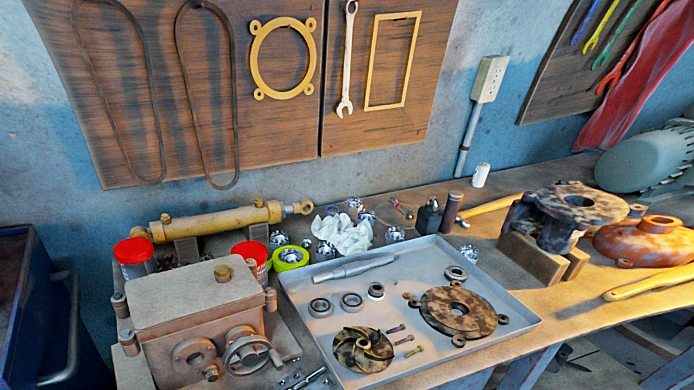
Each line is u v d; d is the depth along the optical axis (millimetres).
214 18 792
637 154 1111
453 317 796
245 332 642
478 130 1249
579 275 927
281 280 886
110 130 846
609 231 985
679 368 1375
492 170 1385
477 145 1286
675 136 1087
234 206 1093
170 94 845
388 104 1051
